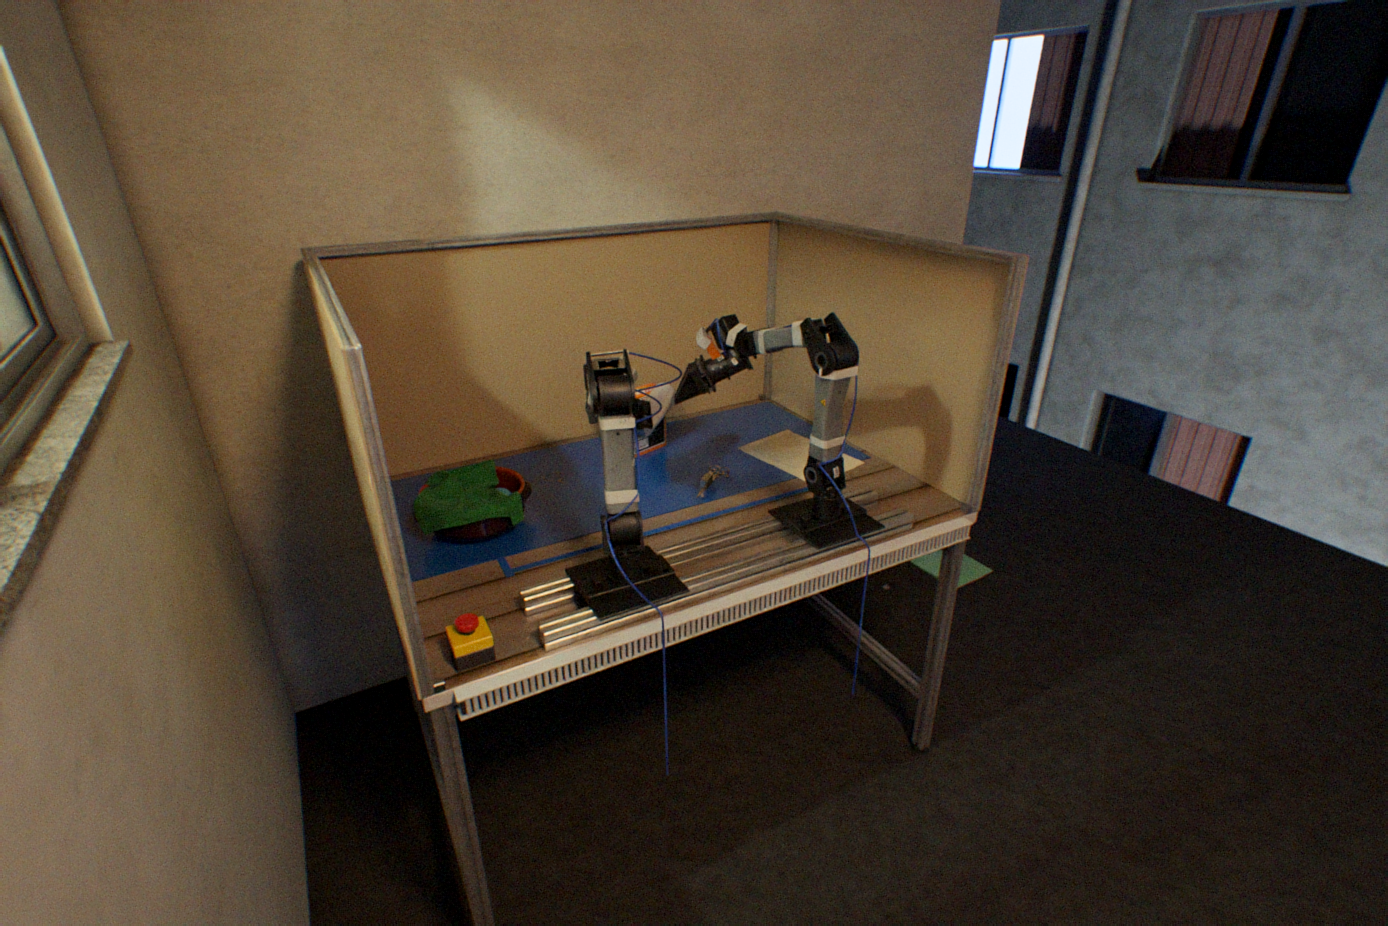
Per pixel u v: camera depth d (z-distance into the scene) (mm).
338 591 2117
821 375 1503
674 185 2139
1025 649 2536
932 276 1755
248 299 1739
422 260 1821
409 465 2004
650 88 2001
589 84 1921
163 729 925
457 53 1753
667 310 2200
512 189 1927
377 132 1735
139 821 776
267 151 1650
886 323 1926
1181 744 2161
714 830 1908
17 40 1073
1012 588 2858
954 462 1820
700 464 2032
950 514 1773
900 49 2332
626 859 1837
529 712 2287
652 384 2098
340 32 1633
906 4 2282
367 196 1775
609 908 1727
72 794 640
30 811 565
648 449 2102
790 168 2303
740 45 2077
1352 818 1945
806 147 2302
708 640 2589
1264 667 2455
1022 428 4288
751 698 2332
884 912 1714
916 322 1832
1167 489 3589
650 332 2201
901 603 2775
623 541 1413
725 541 1604
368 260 1764
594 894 1758
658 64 1987
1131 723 2233
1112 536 3200
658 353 2242
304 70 1627
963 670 2443
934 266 1743
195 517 1438
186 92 1549
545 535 1696
